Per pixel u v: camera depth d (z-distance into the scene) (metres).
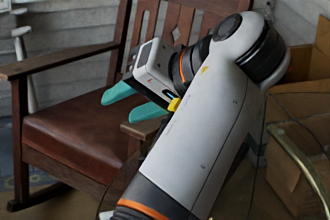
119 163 1.689
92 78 2.854
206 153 0.464
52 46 2.700
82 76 2.834
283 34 2.898
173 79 0.582
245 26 0.509
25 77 1.883
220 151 0.471
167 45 0.593
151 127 1.559
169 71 0.583
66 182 1.881
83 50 2.129
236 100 0.488
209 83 0.493
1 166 2.459
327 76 2.477
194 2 2.053
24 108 1.926
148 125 1.570
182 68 0.568
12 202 2.049
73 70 2.809
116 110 2.027
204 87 0.493
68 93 2.863
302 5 2.659
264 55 0.511
